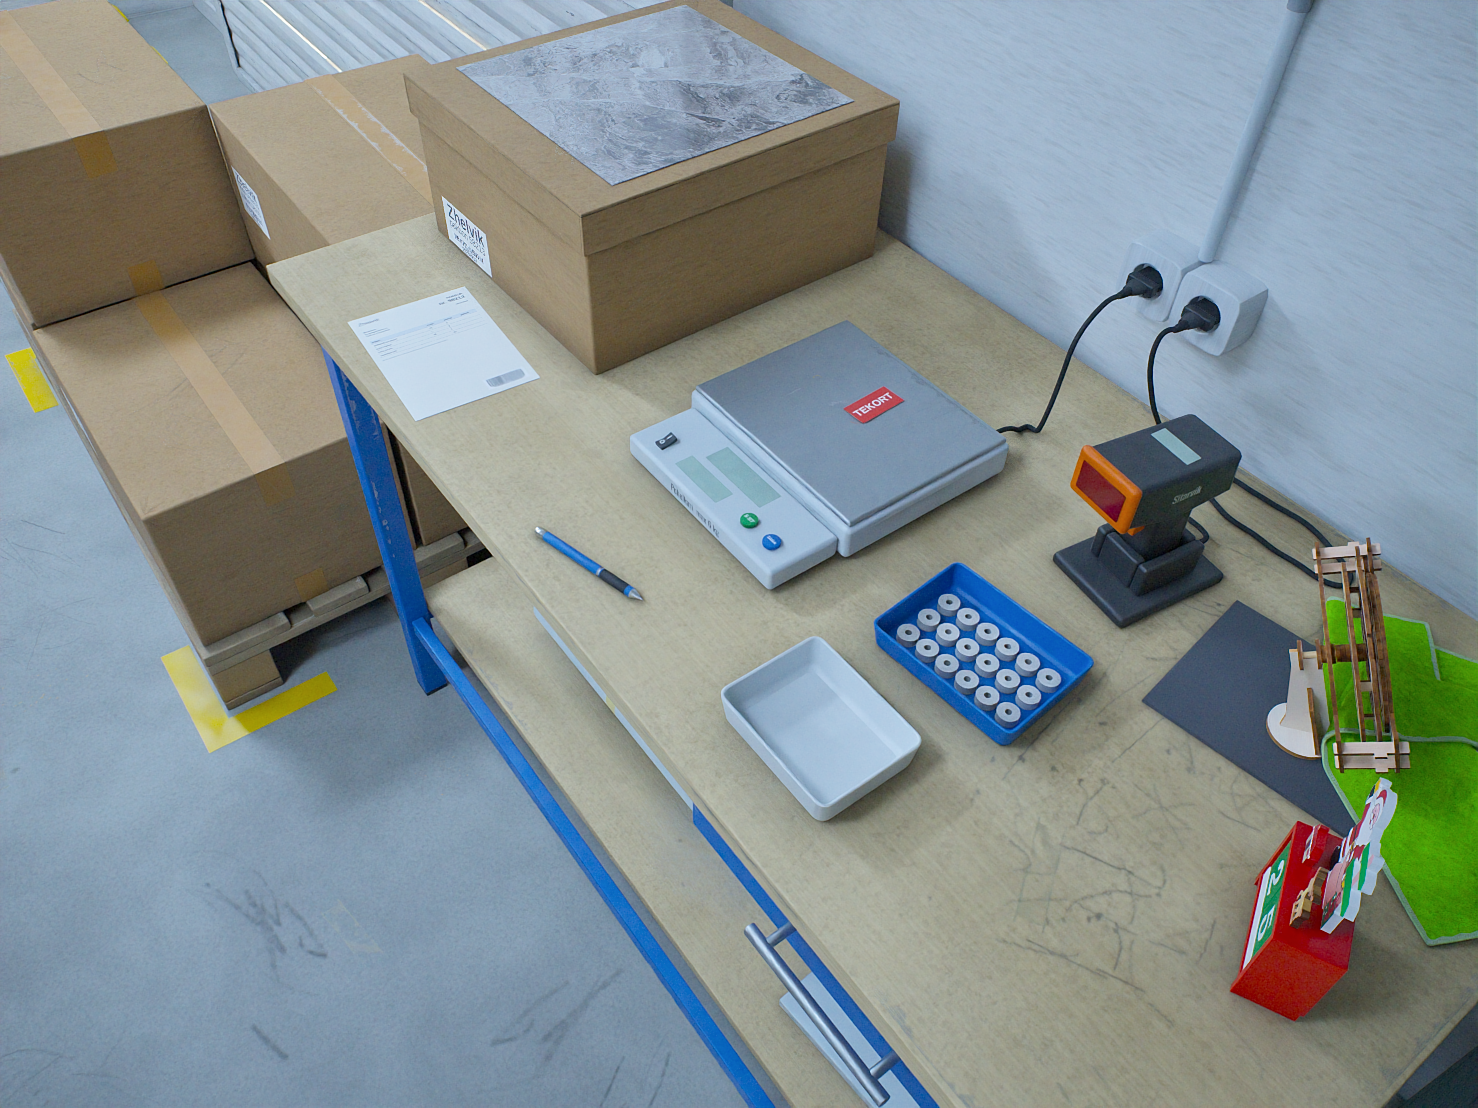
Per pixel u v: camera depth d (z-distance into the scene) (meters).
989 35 1.287
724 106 1.320
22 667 2.054
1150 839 0.918
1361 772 0.958
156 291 2.094
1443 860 0.905
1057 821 0.927
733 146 1.258
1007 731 0.950
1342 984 0.841
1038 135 1.290
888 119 1.352
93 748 1.942
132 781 1.900
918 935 0.857
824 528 1.104
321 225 1.708
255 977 1.681
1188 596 1.093
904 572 1.111
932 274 1.470
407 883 1.787
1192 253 1.175
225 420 1.854
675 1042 1.631
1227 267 1.158
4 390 2.578
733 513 1.115
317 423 1.856
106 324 2.022
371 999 1.663
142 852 1.813
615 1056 1.616
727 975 1.475
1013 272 1.409
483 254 1.418
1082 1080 0.789
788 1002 1.437
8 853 1.807
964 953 0.849
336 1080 1.585
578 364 1.322
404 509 2.003
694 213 1.248
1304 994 0.795
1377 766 0.864
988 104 1.330
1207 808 0.939
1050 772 0.959
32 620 2.128
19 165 1.843
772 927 1.521
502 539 1.127
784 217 1.348
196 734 1.966
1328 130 1.027
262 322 2.039
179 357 1.963
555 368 1.316
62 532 2.283
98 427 1.835
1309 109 1.033
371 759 1.940
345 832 1.845
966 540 1.143
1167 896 0.885
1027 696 1.005
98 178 1.925
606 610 1.068
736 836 0.910
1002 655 1.031
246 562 1.861
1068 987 0.833
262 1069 1.593
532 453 1.215
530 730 1.726
